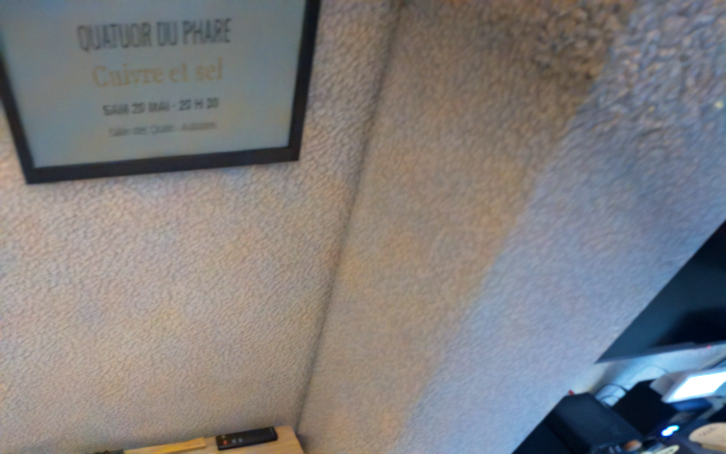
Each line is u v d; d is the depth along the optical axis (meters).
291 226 0.752
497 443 0.794
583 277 0.514
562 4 0.363
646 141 0.398
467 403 0.674
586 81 0.354
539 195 0.420
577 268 0.502
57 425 1.024
